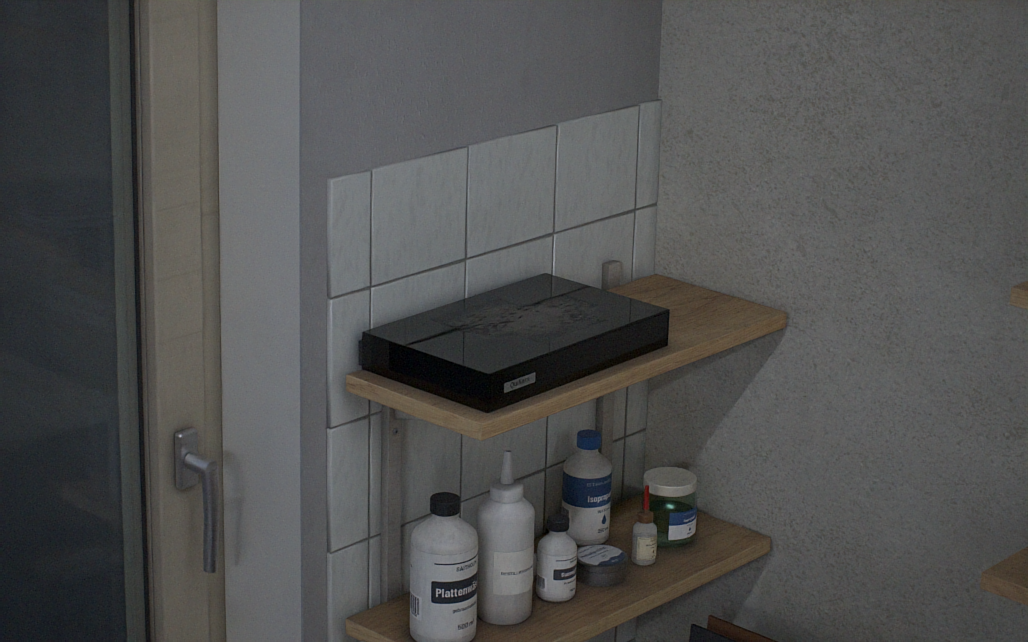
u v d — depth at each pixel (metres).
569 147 2.808
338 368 2.602
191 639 2.703
